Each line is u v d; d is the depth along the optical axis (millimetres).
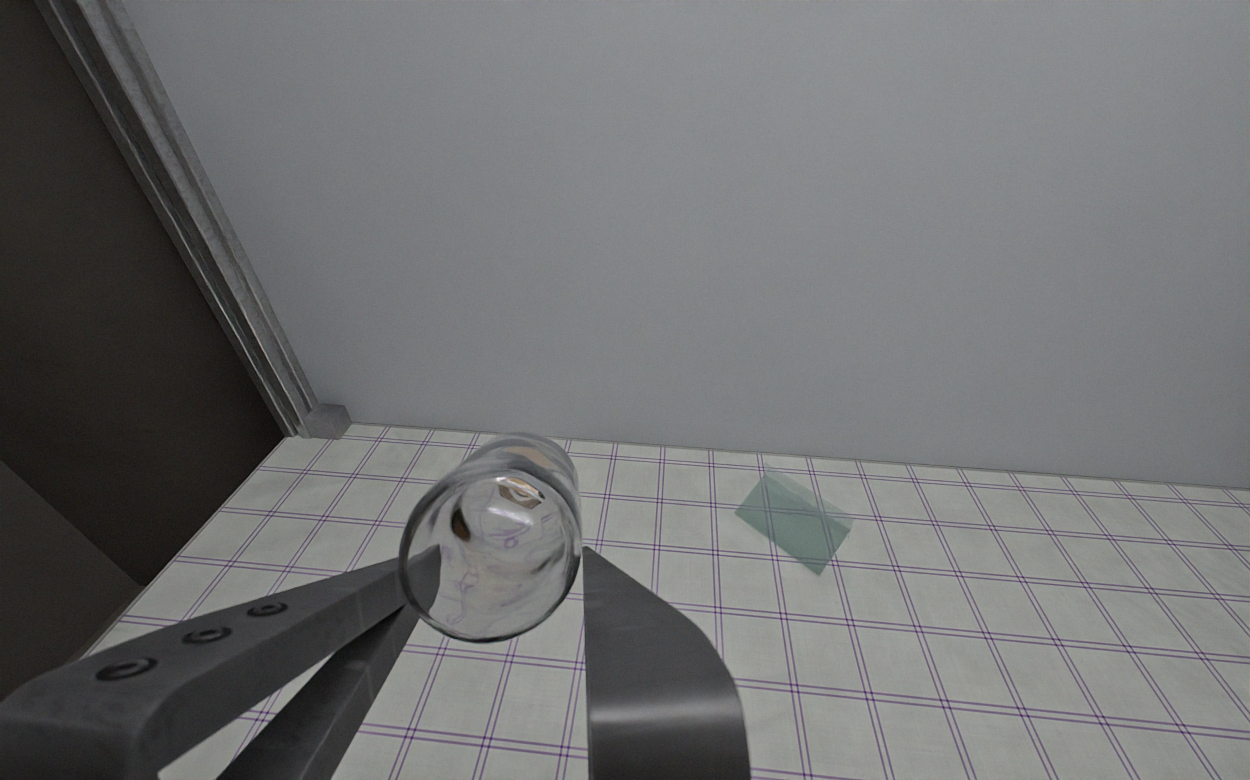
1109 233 470
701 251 517
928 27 389
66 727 59
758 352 586
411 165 491
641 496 622
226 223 540
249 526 580
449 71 438
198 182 506
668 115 443
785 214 486
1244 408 572
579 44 417
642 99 437
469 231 527
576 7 402
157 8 429
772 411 639
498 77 437
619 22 405
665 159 466
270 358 612
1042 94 409
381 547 560
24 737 59
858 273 516
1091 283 500
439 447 684
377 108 462
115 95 437
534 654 471
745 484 639
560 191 493
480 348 620
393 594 113
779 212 486
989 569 548
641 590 99
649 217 500
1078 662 471
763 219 491
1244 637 492
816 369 593
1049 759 411
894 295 527
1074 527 593
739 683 453
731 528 586
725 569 544
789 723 429
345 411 701
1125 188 445
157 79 460
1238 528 595
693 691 63
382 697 441
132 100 440
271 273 581
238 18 428
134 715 60
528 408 674
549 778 396
